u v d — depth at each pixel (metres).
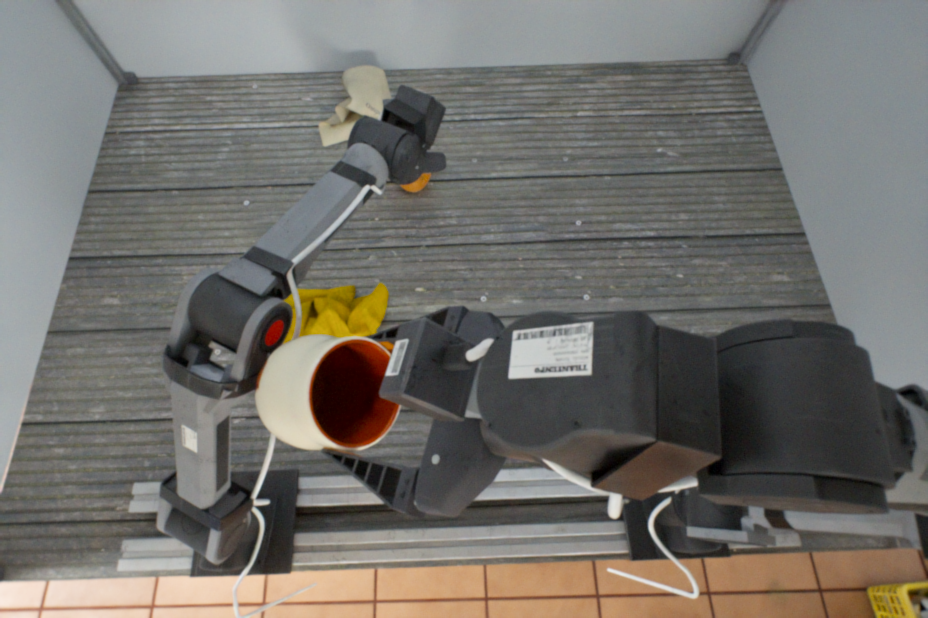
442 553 0.688
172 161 0.996
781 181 0.970
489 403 0.209
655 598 1.495
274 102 1.054
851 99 0.813
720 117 1.032
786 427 0.187
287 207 0.953
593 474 0.227
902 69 0.722
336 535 0.697
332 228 0.495
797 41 0.930
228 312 0.438
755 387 0.200
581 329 0.195
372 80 0.997
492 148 1.004
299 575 1.523
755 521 0.527
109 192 0.969
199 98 1.059
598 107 1.044
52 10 0.896
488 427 0.205
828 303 0.871
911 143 0.712
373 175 0.561
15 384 0.792
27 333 0.818
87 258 0.913
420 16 0.976
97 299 0.882
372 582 1.515
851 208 0.820
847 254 0.831
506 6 0.963
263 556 0.677
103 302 0.879
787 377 0.193
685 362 0.188
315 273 0.899
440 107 0.651
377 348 0.397
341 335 0.828
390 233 0.930
